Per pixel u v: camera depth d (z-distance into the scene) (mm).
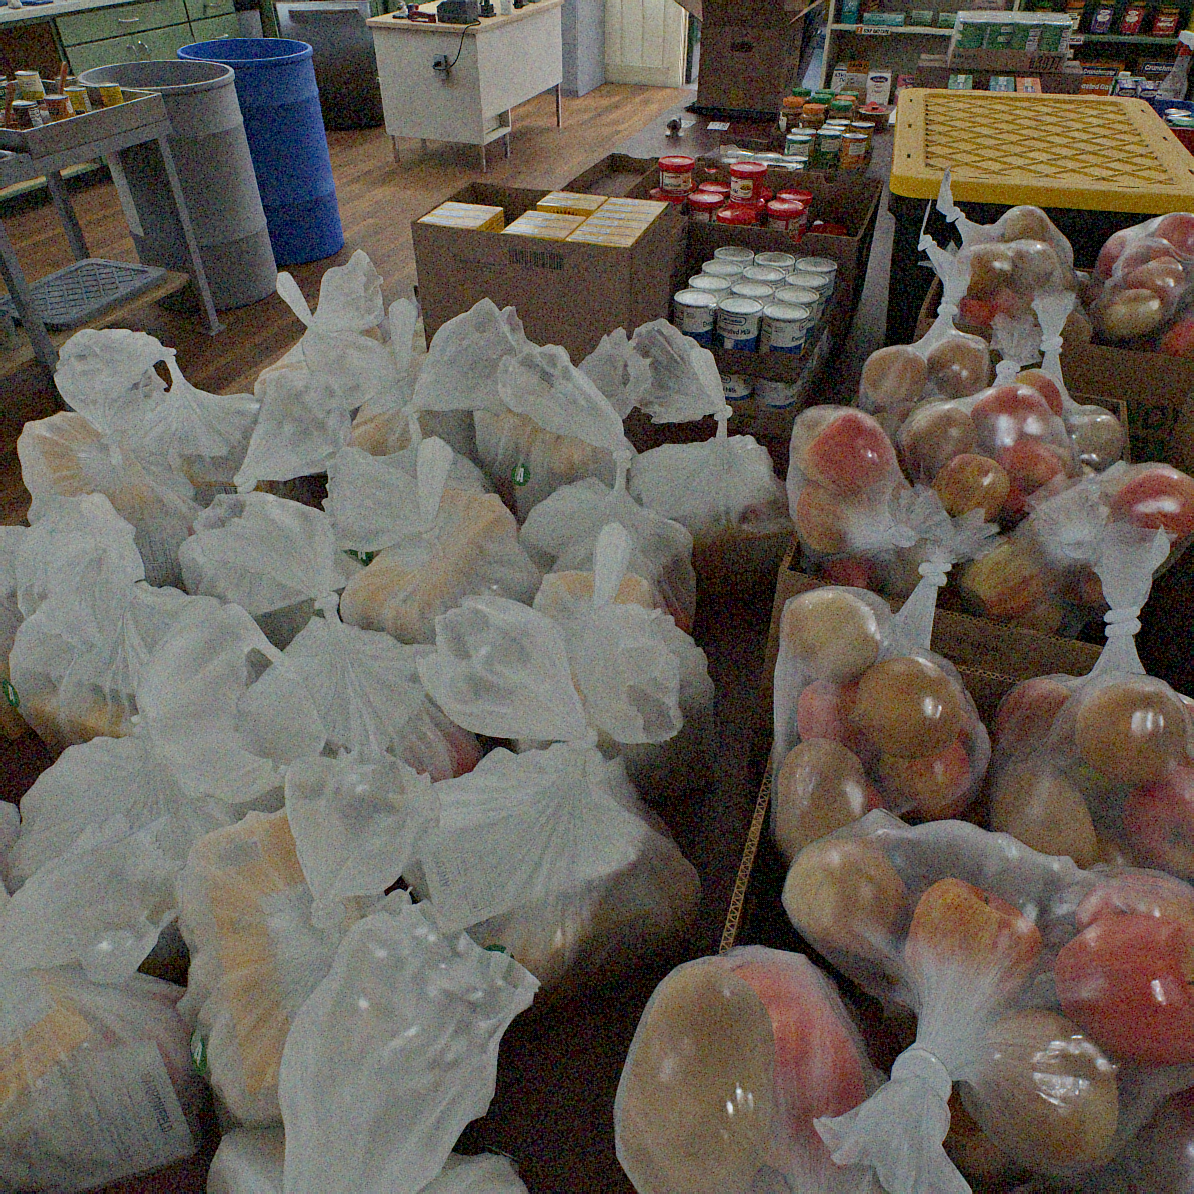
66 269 3614
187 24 5586
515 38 5576
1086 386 1261
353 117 6292
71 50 4924
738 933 617
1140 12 4150
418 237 1293
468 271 1299
